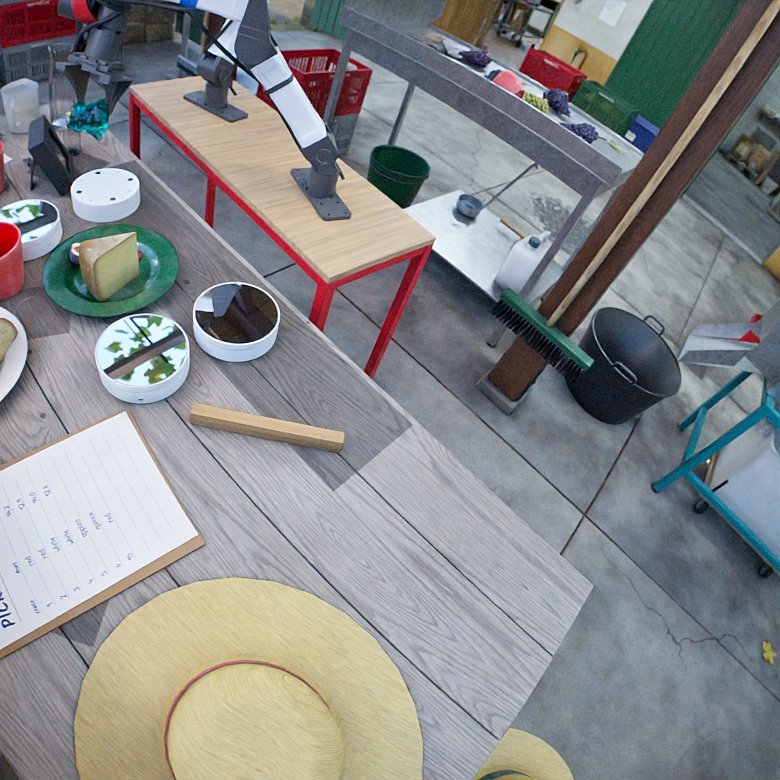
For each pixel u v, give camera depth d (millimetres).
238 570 563
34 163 848
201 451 637
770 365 1488
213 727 367
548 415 1977
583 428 2002
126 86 724
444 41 1960
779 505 1616
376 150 2350
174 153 2258
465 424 1807
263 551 588
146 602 502
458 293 2257
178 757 348
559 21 4514
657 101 4317
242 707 386
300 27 4202
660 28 3875
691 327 2912
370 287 2085
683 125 1023
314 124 865
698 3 3505
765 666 1561
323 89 2190
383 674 537
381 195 1107
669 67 4047
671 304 2994
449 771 491
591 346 1923
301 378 763
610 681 1368
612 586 1587
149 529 549
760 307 3691
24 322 648
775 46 784
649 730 1294
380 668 540
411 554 649
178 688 445
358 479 692
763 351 1485
